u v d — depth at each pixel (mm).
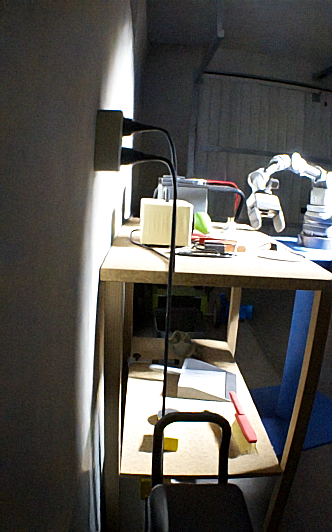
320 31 2874
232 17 2880
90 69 584
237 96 3902
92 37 562
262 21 2882
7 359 298
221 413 1410
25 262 342
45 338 428
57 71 384
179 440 1188
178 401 1481
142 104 3553
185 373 1700
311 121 3975
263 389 2146
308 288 958
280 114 3953
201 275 941
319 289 960
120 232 1471
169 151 3966
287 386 1829
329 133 3998
